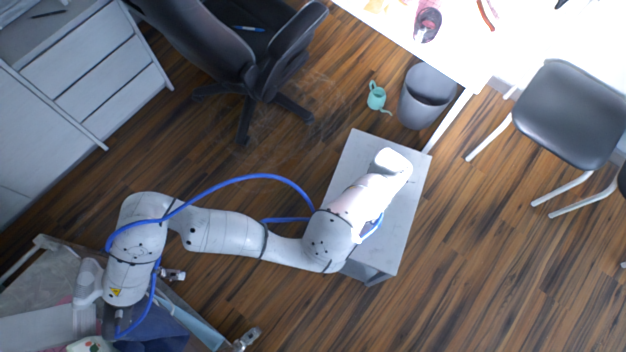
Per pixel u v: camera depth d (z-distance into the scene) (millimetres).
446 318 1768
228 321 1733
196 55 1297
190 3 1026
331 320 1749
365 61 2249
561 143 1578
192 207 611
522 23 1462
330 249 661
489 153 2067
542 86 1660
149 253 560
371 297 1789
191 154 2009
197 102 2118
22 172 1658
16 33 1371
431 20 1420
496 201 1974
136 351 884
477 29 1441
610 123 1599
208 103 2118
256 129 2072
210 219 602
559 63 1736
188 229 589
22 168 1646
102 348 839
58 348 918
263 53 1594
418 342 1729
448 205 1958
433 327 1753
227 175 1975
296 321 1742
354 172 1363
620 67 1672
